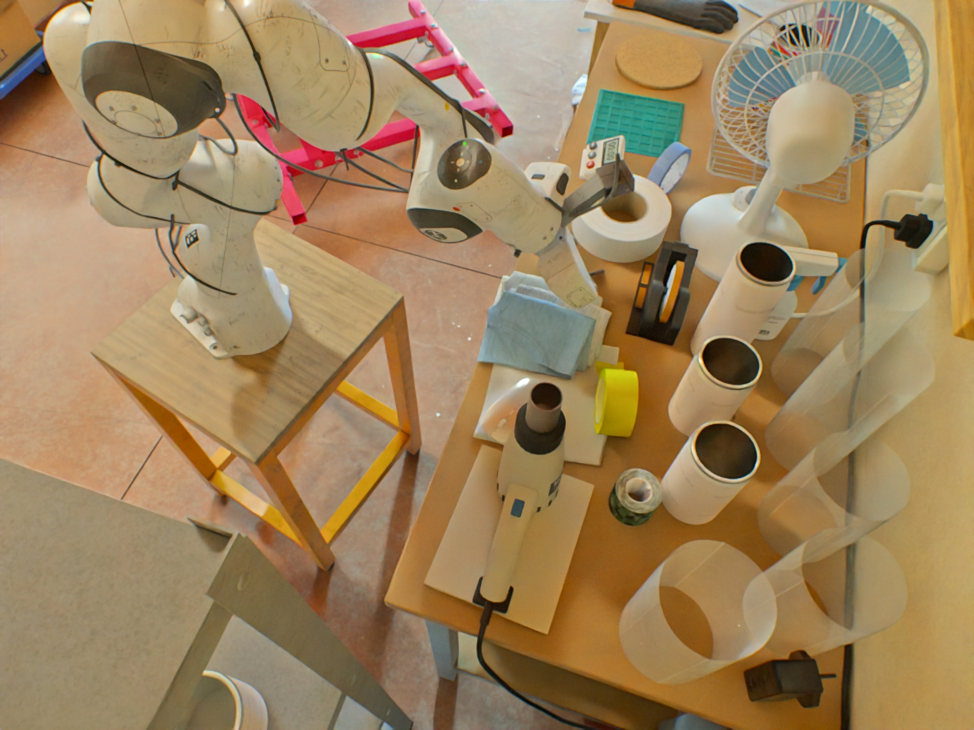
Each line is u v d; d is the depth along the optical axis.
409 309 2.096
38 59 2.480
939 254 0.829
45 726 0.310
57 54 0.650
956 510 0.678
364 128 0.711
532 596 0.813
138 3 0.581
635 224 1.079
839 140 0.827
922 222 0.835
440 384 1.956
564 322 1.006
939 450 0.739
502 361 0.988
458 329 2.060
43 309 2.065
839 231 1.153
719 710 0.759
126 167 0.795
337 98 0.670
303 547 1.559
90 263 2.165
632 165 1.229
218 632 0.356
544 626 0.795
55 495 0.368
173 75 0.589
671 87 1.340
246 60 0.615
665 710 1.340
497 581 0.777
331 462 1.820
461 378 1.968
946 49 0.514
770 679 0.709
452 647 1.178
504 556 0.780
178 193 0.892
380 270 2.176
